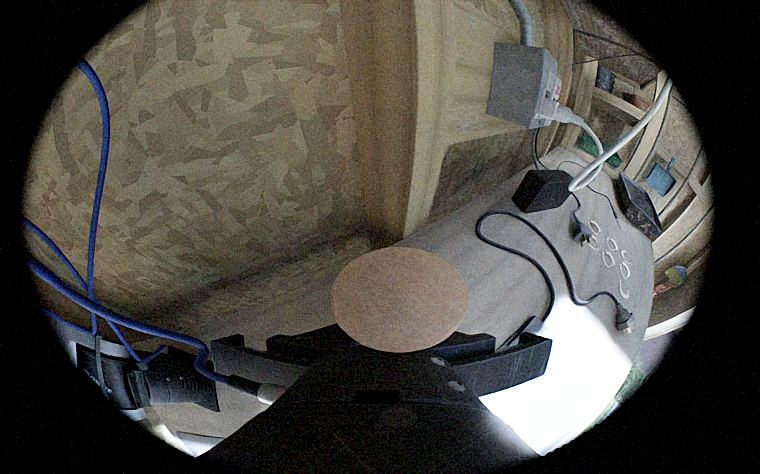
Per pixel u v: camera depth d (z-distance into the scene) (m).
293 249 0.278
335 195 0.245
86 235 0.056
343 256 0.374
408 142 0.134
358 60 0.109
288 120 0.144
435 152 0.147
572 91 0.399
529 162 0.492
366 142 0.184
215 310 0.278
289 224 0.238
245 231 0.205
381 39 0.077
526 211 0.247
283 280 0.326
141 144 0.075
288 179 0.191
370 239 0.370
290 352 0.058
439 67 0.084
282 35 0.075
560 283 0.155
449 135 0.175
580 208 0.242
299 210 0.231
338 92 0.145
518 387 0.071
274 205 0.205
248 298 0.309
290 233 0.250
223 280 0.238
